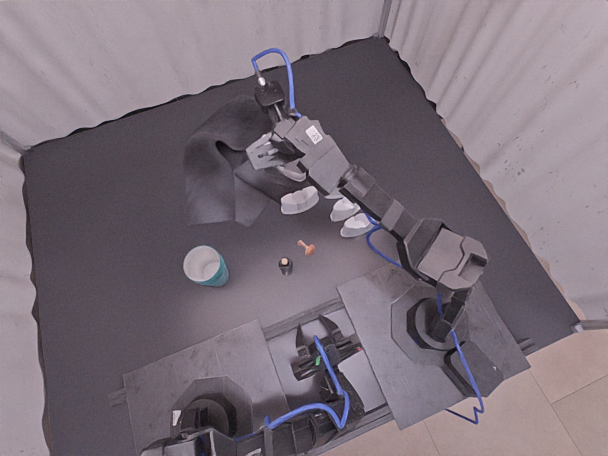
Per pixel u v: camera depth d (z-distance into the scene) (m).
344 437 0.786
